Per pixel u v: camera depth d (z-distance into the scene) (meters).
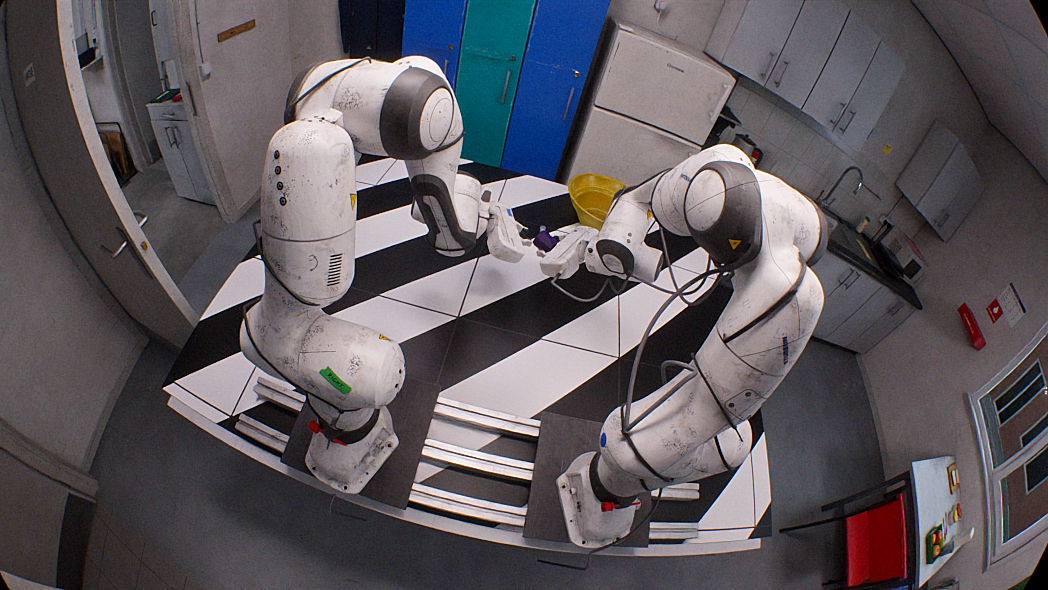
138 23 1.204
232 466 1.125
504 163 1.838
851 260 1.632
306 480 0.624
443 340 0.922
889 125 1.360
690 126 1.367
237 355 0.748
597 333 1.036
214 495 1.012
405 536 1.172
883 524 0.745
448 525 0.642
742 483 0.794
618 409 0.460
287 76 1.958
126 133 1.723
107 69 1.181
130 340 1.156
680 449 0.384
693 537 0.653
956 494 0.738
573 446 0.762
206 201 1.929
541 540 0.655
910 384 1.660
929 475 0.847
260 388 0.682
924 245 1.709
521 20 1.257
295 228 0.296
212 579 0.768
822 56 1.089
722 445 0.414
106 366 0.966
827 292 1.916
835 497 1.494
